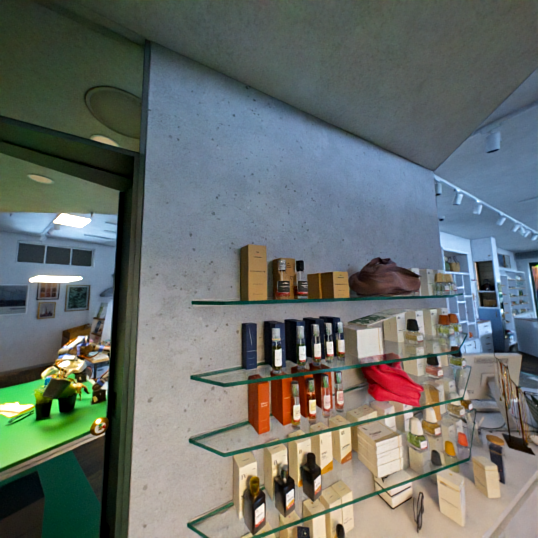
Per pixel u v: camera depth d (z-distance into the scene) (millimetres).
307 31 613
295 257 793
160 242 587
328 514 693
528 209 3996
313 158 886
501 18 590
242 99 755
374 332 750
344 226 931
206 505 575
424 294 1169
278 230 770
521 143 2157
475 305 6157
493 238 6164
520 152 2300
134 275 552
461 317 4828
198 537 559
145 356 545
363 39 635
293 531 623
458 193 3274
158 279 576
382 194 1082
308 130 889
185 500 554
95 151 576
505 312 6591
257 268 641
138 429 523
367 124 962
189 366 590
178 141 637
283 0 547
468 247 6325
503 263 7877
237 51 661
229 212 690
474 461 868
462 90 804
